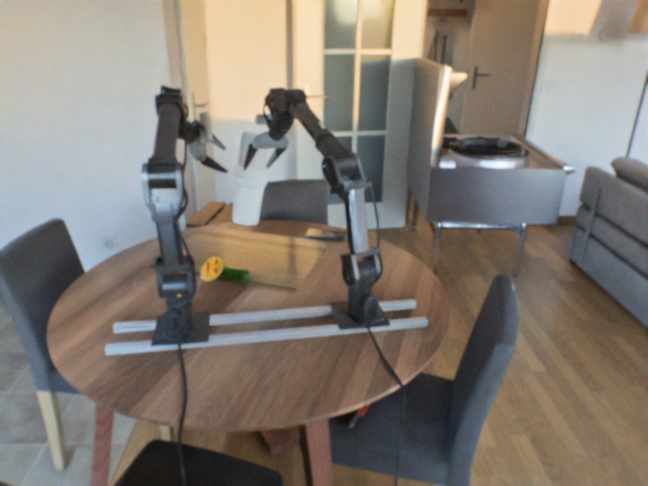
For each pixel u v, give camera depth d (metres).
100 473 1.445
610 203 3.002
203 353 1.239
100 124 2.680
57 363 1.195
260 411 1.058
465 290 3.114
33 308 1.590
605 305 2.972
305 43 3.364
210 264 1.598
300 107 1.371
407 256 1.772
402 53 3.513
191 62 2.964
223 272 1.585
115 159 2.758
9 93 2.601
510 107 5.358
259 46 3.531
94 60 2.552
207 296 1.495
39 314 1.612
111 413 1.385
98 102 2.635
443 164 2.900
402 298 1.501
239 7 3.428
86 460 1.875
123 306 1.436
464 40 5.179
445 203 2.961
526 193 2.924
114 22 2.486
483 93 5.278
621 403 2.201
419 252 3.621
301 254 1.768
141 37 2.517
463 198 2.946
